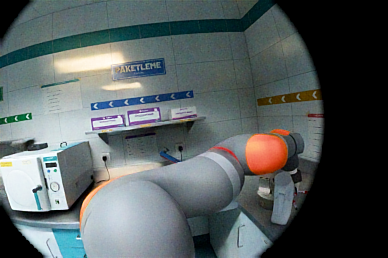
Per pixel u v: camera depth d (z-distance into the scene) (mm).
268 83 1245
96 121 1176
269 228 548
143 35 1417
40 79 1407
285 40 964
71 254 817
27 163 837
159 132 1447
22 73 1400
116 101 1428
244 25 1405
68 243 814
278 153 371
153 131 1443
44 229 808
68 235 812
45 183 898
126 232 168
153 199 210
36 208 847
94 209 212
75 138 1432
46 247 812
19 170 836
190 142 1457
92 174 1378
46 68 1405
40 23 1388
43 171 889
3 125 1410
